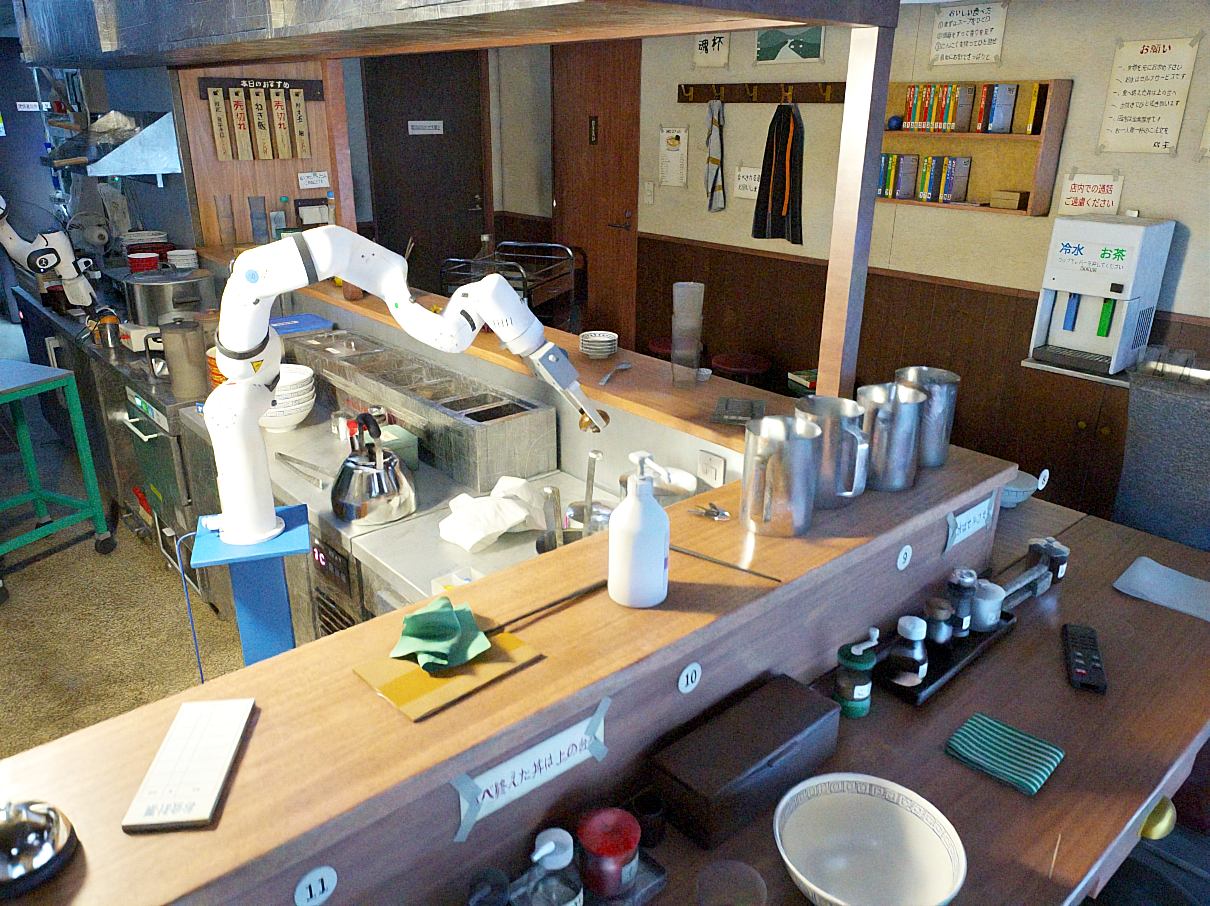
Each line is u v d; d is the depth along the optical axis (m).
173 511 2.967
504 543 1.874
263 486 1.770
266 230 4.210
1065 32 3.263
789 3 1.213
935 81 3.666
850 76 1.411
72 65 3.762
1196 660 1.460
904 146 3.824
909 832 1.042
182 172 3.919
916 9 3.656
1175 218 3.139
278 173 4.173
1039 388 3.321
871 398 1.568
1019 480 2.048
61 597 3.199
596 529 1.720
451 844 0.949
